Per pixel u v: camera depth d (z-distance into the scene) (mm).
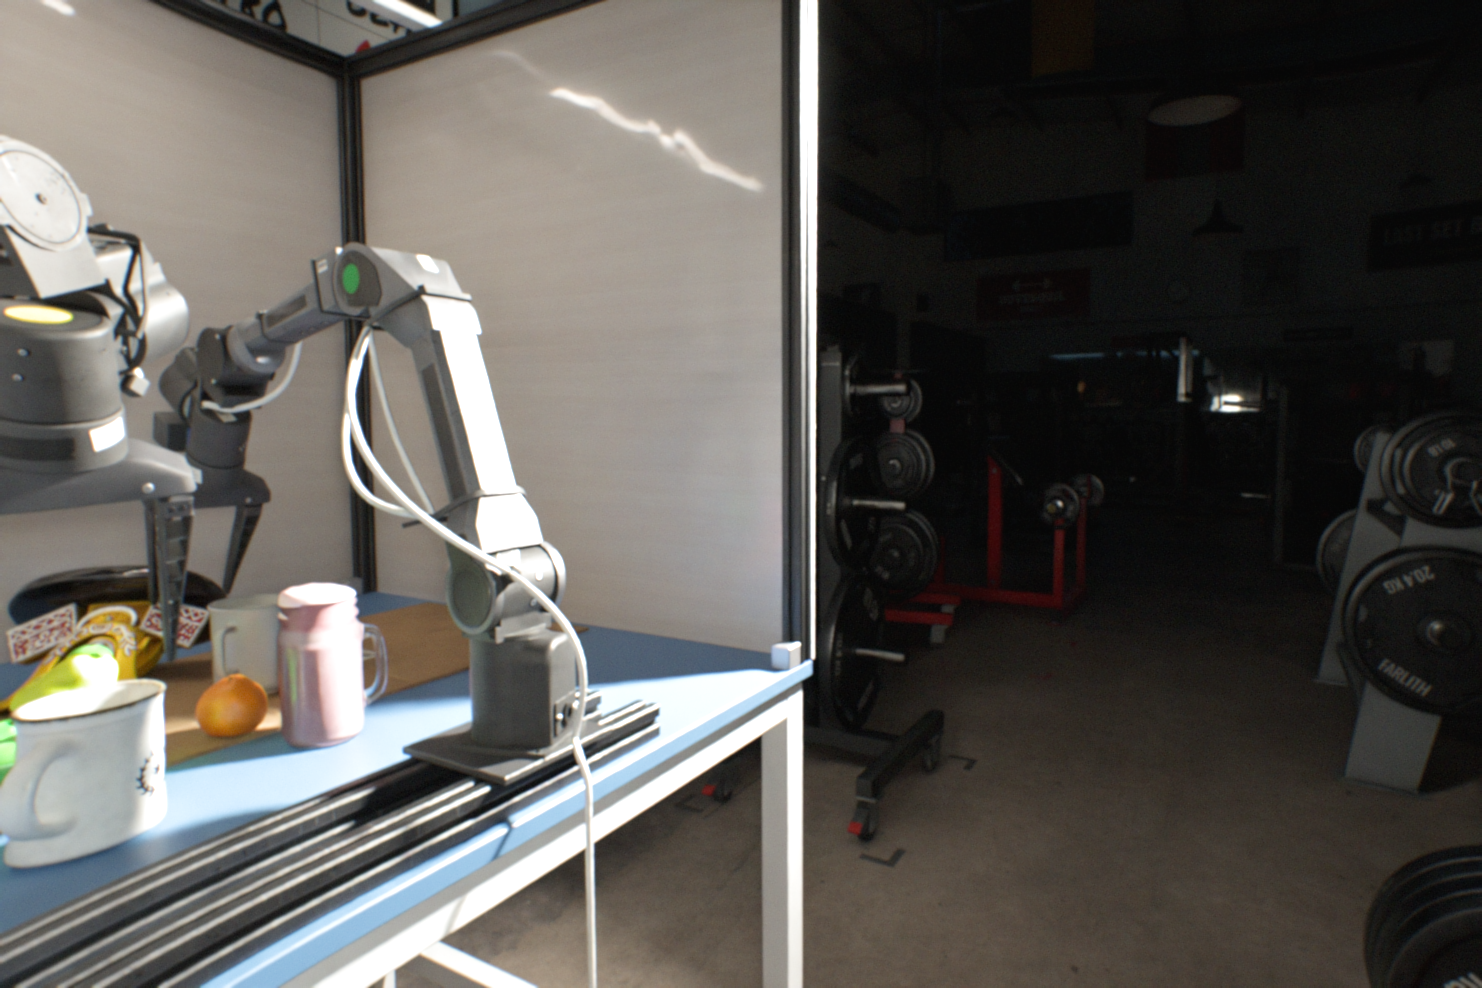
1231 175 16431
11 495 546
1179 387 10448
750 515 1160
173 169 1290
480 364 769
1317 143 15733
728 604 1187
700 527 1203
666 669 1086
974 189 18899
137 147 1255
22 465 539
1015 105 17131
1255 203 16264
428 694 994
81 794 638
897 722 3298
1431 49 13558
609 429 1276
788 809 1103
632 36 1209
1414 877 1382
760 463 1147
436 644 1194
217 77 1340
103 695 693
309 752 822
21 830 609
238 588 1387
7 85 1163
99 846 646
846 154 19929
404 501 662
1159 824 2475
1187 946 1907
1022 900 2092
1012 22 10795
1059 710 3433
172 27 1294
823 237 20780
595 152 1256
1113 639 4510
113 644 993
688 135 1172
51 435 536
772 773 1109
